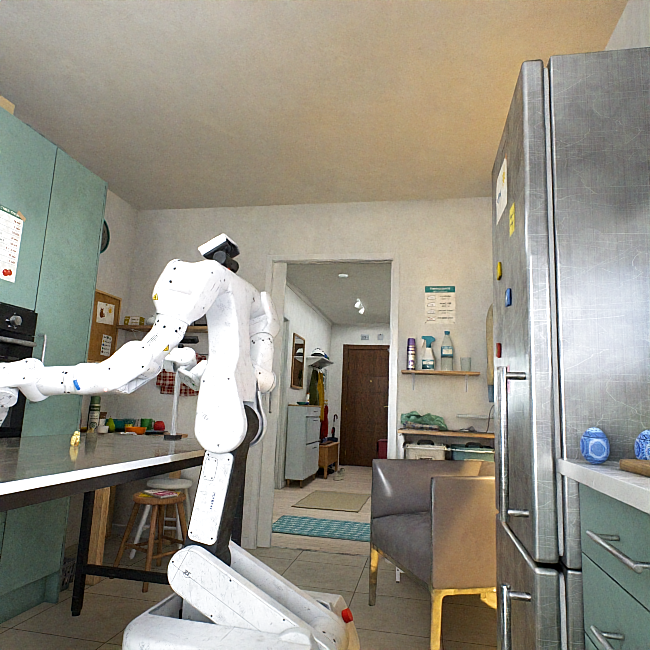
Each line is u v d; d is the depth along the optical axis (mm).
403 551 2231
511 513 1103
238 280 1637
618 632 826
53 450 1573
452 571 1998
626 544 797
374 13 1959
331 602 1584
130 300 3991
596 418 1068
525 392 1148
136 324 3795
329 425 8903
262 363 1728
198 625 1380
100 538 2716
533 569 1054
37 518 2295
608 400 1069
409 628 2314
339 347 9103
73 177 2506
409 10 1937
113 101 2616
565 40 2055
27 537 2239
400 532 2323
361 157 3086
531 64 1227
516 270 1279
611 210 1133
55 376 1324
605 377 1078
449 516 2028
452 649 2127
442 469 2685
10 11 2031
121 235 3888
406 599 2668
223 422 1476
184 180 3517
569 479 1059
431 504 2035
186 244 3977
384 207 3706
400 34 2062
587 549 986
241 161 3204
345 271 5678
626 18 1469
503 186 1504
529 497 1093
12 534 2157
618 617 826
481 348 3404
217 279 1451
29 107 2705
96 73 2396
